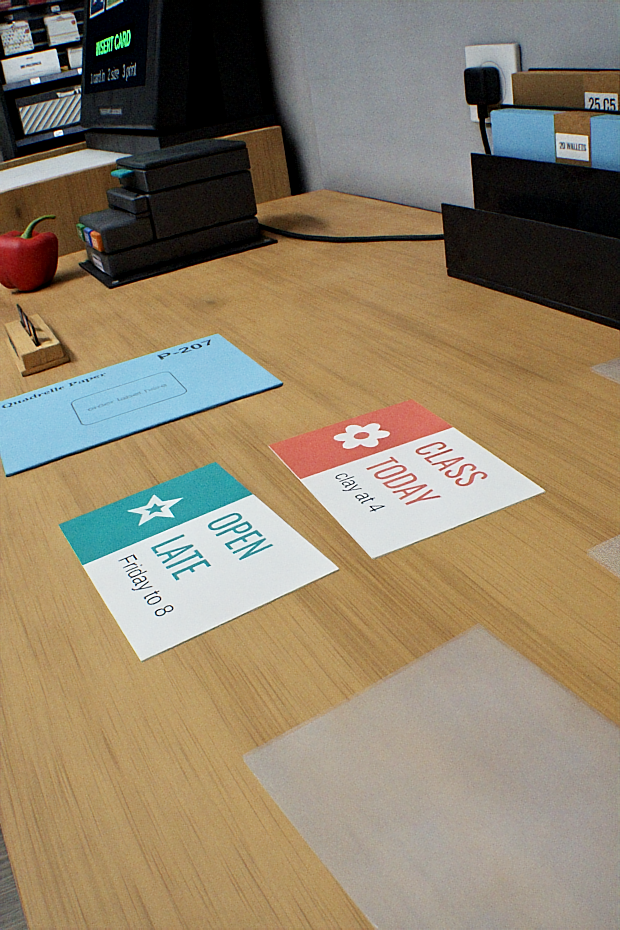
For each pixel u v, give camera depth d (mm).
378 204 1072
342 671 320
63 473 503
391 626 339
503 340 593
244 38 1214
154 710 314
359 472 451
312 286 773
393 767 275
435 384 541
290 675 322
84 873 250
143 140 1258
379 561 380
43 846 261
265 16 1217
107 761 293
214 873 246
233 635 348
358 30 983
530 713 286
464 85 848
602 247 565
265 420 528
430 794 262
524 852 237
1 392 648
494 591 349
